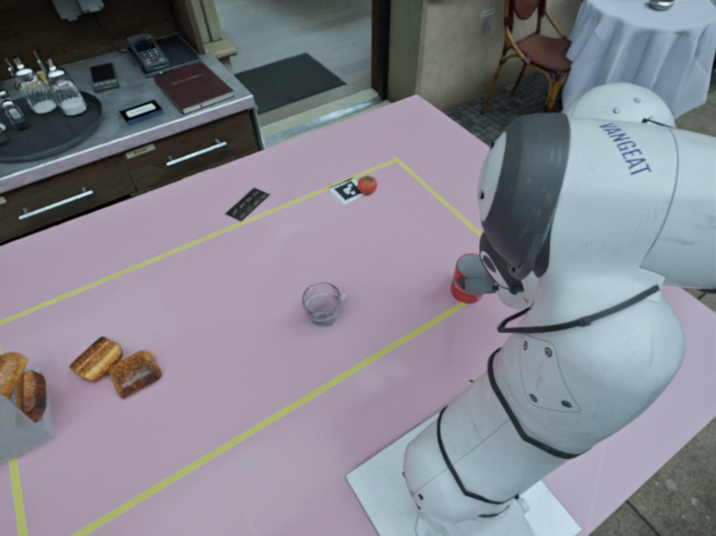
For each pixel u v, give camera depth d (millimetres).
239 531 779
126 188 1438
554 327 301
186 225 1251
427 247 1195
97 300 1091
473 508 465
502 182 303
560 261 306
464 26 2635
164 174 1482
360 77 3307
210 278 1132
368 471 827
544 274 320
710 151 281
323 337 1023
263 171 1399
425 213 1277
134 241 1213
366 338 1021
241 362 984
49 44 1532
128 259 1173
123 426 896
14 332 1034
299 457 857
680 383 948
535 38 2687
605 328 288
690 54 2198
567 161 286
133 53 1601
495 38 2849
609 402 298
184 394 938
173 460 854
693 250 282
